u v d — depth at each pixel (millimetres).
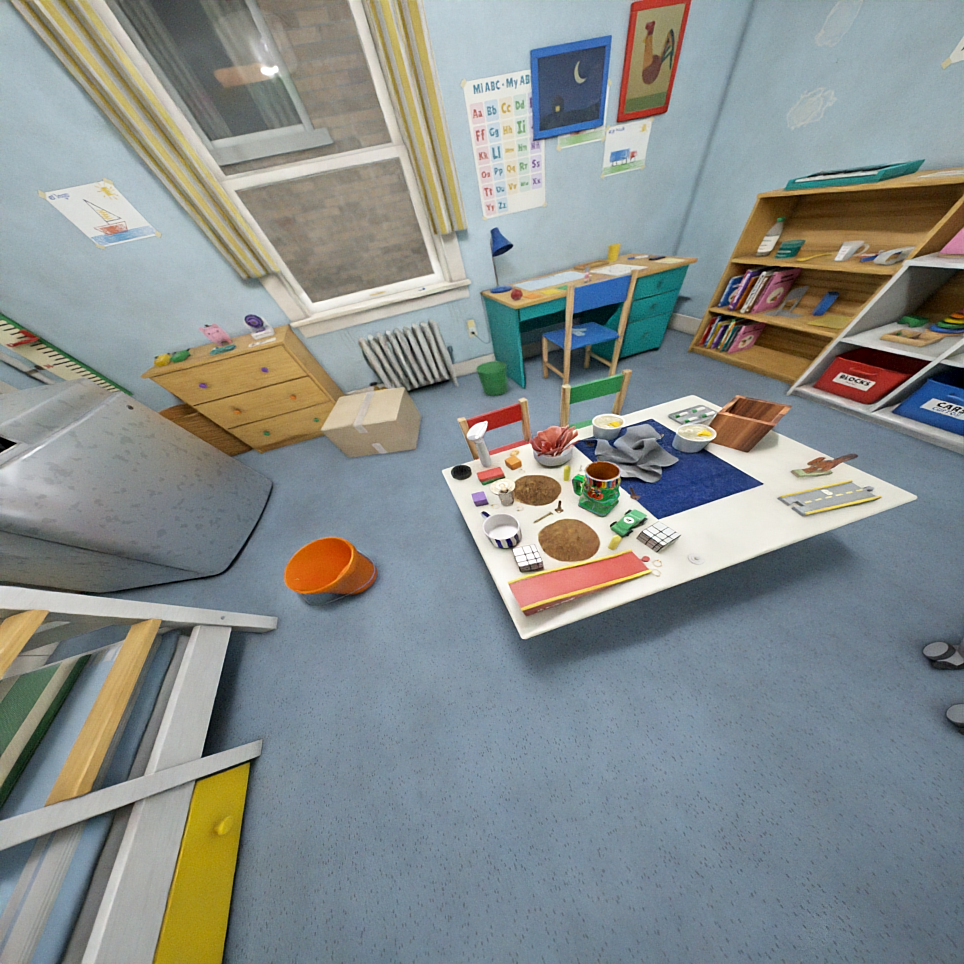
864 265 1309
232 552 1431
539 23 1259
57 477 932
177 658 871
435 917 641
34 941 490
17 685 779
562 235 1937
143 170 1265
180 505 1251
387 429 1727
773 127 1513
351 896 679
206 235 1413
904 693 770
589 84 1430
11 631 585
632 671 895
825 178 1287
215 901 666
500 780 774
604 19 1300
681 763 745
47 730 695
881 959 535
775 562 1054
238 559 1471
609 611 1026
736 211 1810
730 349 1986
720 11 1377
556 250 1999
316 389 1881
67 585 1276
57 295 1487
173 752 724
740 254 1693
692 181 1906
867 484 717
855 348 1493
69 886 540
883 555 1014
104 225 1352
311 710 956
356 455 1931
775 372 1784
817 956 546
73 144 1169
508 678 933
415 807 764
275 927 665
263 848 755
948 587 919
